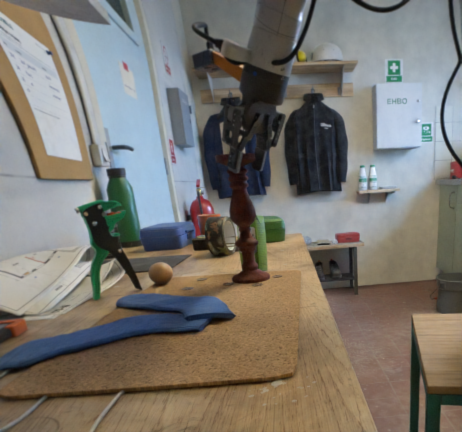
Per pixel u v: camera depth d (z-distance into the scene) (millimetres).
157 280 788
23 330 581
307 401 350
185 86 2892
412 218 3692
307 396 358
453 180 3212
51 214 1095
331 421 318
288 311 588
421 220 3707
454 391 683
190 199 2792
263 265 890
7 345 533
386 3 3070
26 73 1055
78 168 1240
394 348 2372
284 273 847
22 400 381
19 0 891
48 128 1097
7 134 963
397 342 2457
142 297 681
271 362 419
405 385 1938
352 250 3737
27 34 1104
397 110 3211
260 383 387
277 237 1367
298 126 3212
